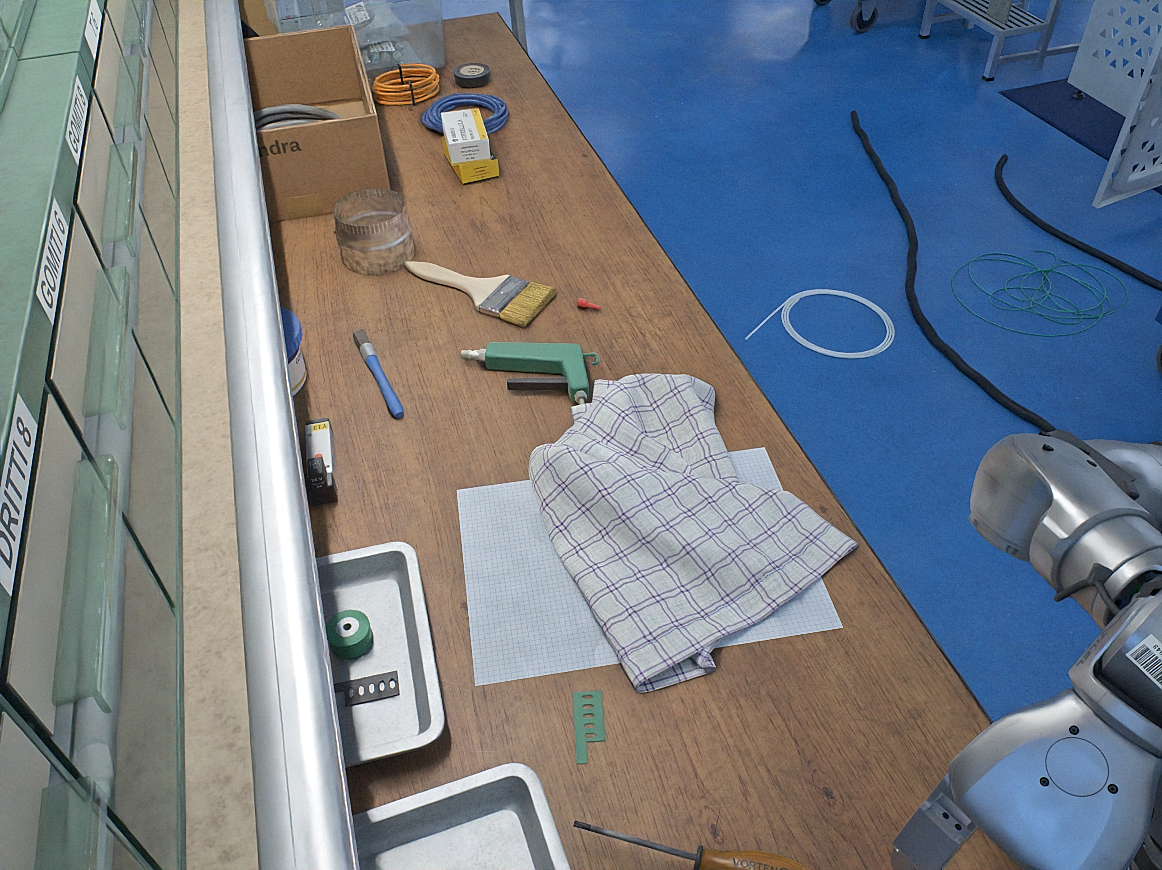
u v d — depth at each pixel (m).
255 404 0.676
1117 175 2.838
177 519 0.581
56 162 0.501
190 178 0.911
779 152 3.360
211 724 0.488
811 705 0.800
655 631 0.840
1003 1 3.610
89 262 0.517
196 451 0.636
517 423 1.064
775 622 0.861
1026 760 0.460
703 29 4.200
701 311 1.204
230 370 0.697
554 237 1.340
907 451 2.268
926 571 2.009
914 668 0.822
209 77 1.084
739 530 0.916
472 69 1.740
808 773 0.756
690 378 1.035
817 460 2.256
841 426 2.337
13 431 0.353
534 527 0.952
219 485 0.612
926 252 2.877
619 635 0.838
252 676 0.508
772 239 2.954
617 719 0.796
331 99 1.644
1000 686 1.807
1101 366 2.471
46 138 0.521
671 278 1.259
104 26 0.717
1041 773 0.456
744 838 0.720
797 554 0.912
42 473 0.374
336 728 0.513
